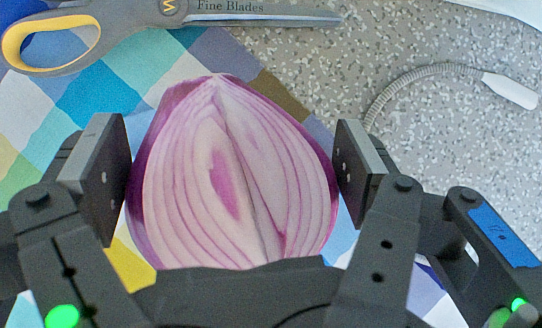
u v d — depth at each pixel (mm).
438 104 235
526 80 246
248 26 192
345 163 119
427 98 233
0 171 176
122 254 205
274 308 60
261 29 201
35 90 174
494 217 96
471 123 243
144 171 91
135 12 169
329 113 220
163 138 95
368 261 66
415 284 256
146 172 90
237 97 111
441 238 103
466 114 241
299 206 116
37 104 176
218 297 59
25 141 177
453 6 224
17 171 179
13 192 180
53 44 171
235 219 115
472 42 232
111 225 86
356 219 111
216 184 109
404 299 61
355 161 109
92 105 185
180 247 99
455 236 102
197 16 181
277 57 206
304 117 216
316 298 64
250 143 114
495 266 84
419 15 221
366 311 55
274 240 122
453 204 97
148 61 188
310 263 71
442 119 238
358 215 109
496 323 78
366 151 109
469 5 224
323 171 111
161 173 95
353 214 114
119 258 205
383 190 93
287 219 119
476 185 253
